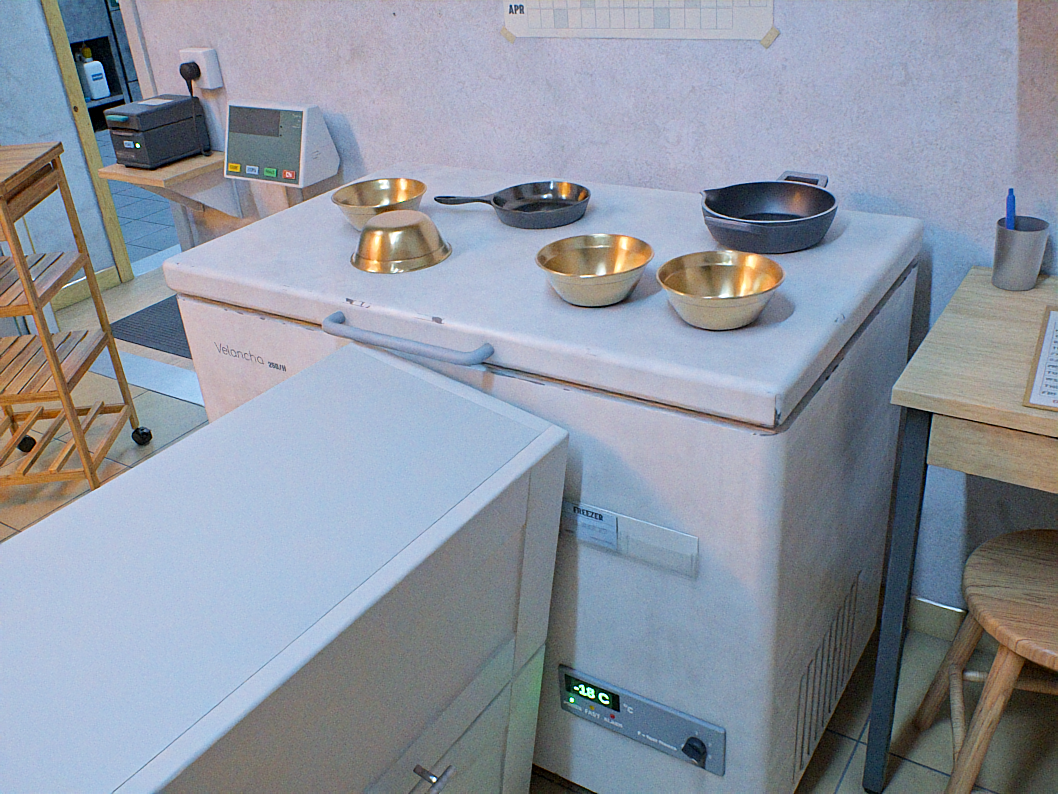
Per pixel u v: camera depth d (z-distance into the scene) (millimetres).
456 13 1920
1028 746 1696
